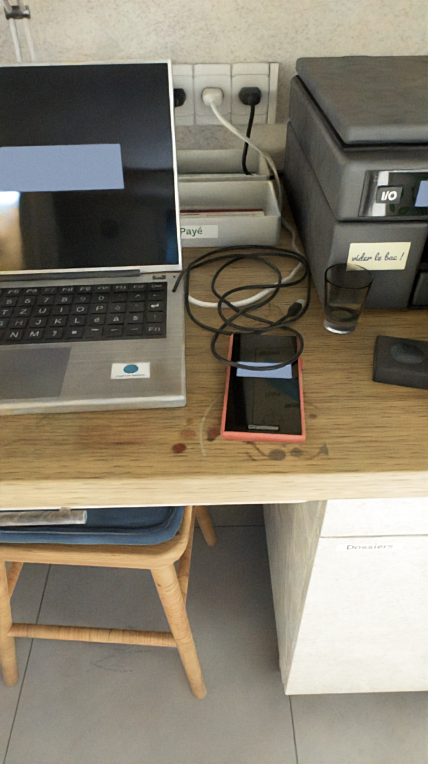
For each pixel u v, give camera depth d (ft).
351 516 1.793
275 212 2.297
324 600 2.196
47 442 1.420
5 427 1.464
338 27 2.560
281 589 2.931
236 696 3.120
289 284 1.969
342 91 1.845
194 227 2.204
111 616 3.491
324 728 2.990
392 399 1.534
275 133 2.877
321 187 1.883
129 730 2.993
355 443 1.405
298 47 2.612
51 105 1.761
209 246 2.267
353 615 2.296
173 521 2.259
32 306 1.841
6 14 2.282
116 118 1.786
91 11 2.495
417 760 2.871
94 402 1.471
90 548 2.234
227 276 2.086
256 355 1.646
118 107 1.773
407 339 1.648
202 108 2.762
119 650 3.326
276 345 1.684
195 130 2.858
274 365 1.583
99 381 1.532
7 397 1.482
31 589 3.641
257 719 3.028
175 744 2.939
